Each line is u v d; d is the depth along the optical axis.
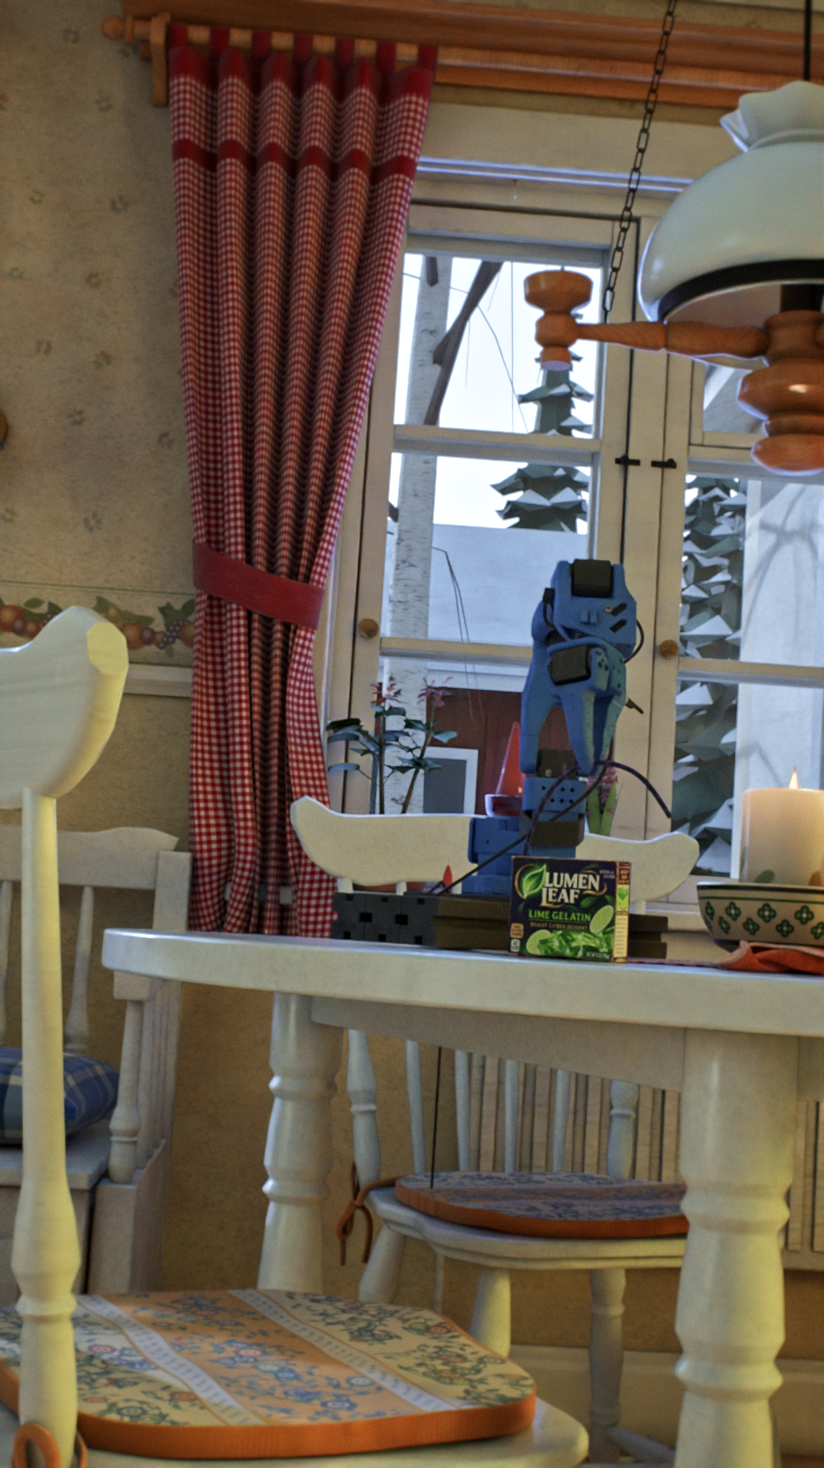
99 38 2.980
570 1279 2.809
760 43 2.903
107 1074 2.469
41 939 1.009
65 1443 1.023
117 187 2.955
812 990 1.028
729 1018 1.036
